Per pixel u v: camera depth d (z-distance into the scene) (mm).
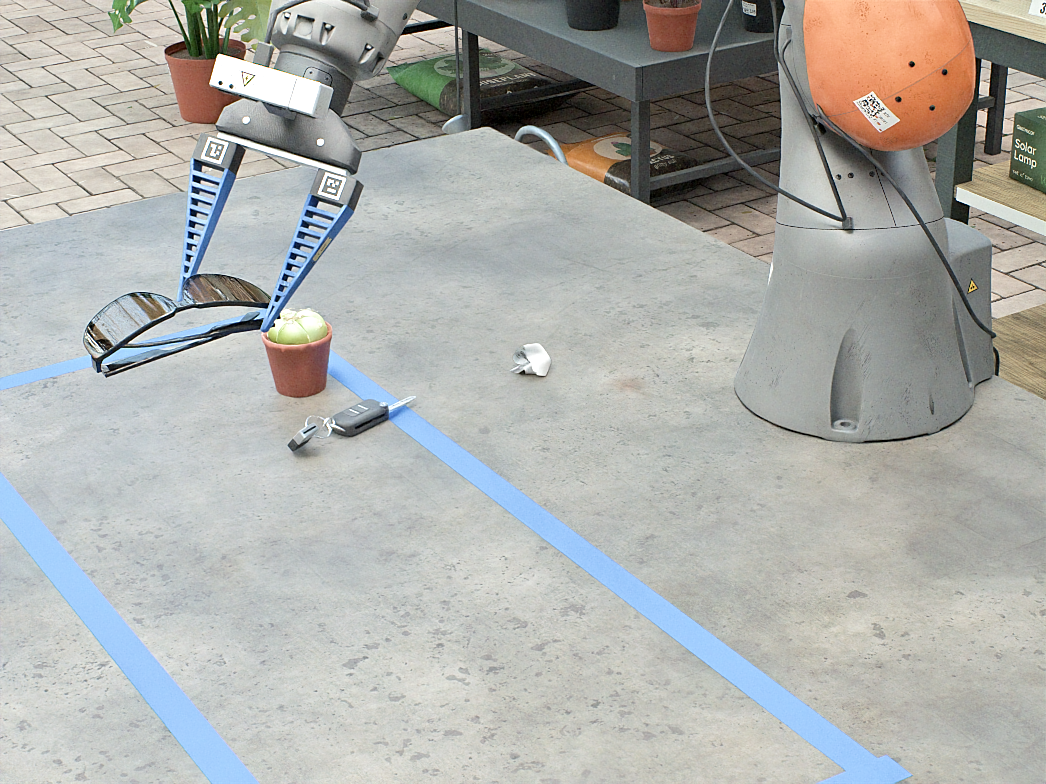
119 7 5503
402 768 1464
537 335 2168
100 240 2457
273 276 2338
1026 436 1926
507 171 2657
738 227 4959
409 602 1674
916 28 1742
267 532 1787
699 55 4638
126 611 1670
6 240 2464
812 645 1601
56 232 2485
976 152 5437
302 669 1585
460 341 2158
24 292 2310
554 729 1504
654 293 2267
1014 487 1834
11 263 2393
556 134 5654
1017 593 1666
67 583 1713
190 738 1504
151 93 6101
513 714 1523
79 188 5324
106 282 2332
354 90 6079
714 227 4963
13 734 1513
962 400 1962
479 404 2015
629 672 1572
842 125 1822
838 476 1860
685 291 2271
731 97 5944
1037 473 1857
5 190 5323
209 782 1454
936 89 1760
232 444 1946
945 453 1897
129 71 6326
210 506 1833
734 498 1826
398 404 2001
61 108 5980
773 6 1867
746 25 4892
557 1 5195
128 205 2569
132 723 1523
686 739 1489
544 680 1564
